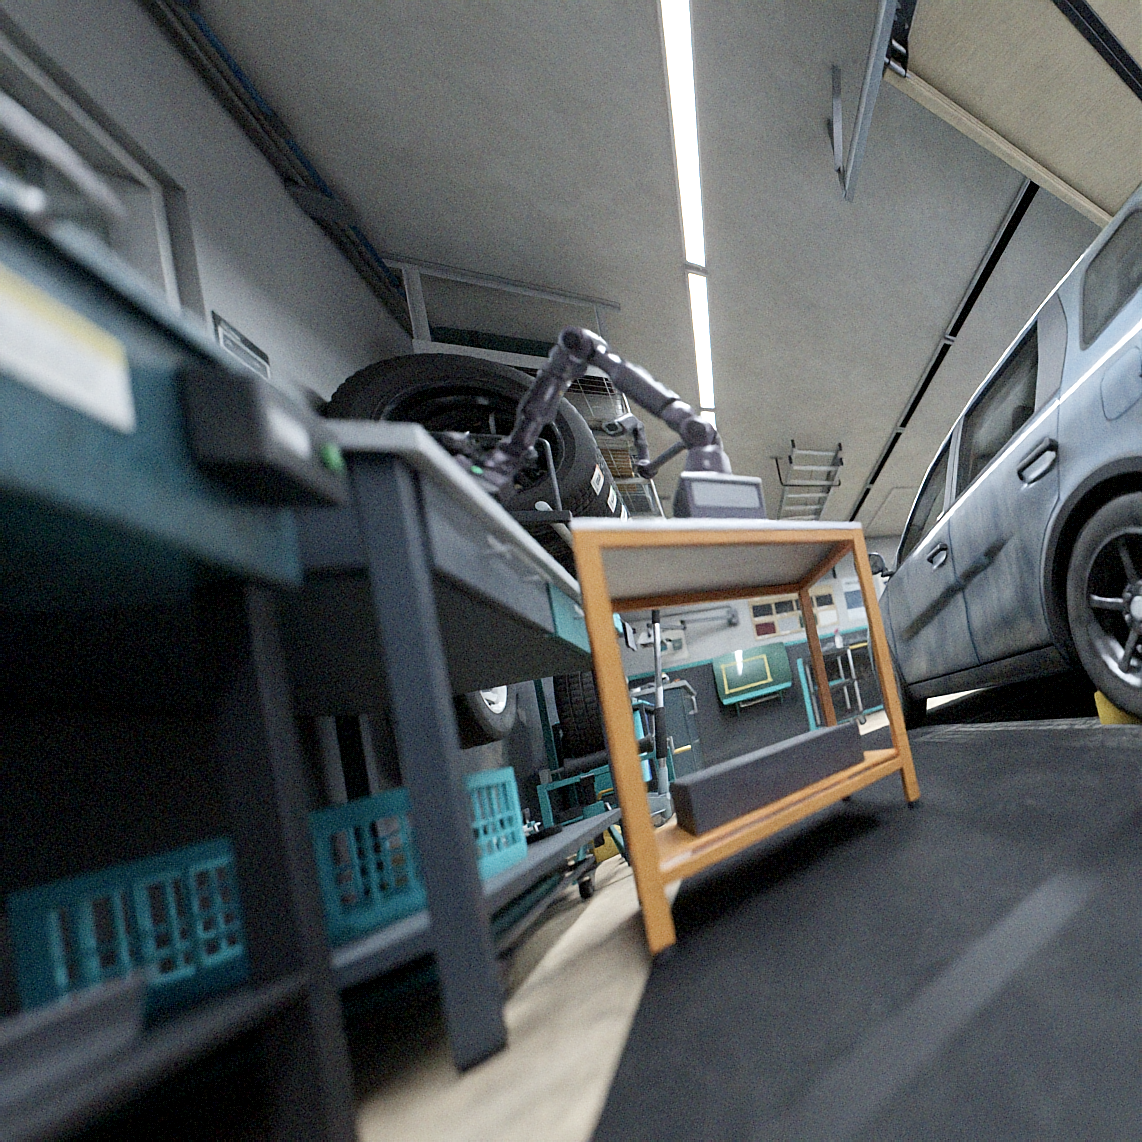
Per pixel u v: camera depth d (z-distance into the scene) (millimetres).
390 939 588
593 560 758
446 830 615
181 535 418
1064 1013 384
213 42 1188
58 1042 353
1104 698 1336
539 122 1542
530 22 1339
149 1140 692
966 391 3879
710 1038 500
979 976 461
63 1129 300
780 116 1726
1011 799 961
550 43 1387
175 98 1163
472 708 1500
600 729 2412
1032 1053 357
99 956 737
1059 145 1936
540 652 1208
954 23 1460
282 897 476
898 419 3968
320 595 642
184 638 640
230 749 472
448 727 640
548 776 2302
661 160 1742
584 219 1848
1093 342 1211
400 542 634
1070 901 538
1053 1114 307
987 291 2880
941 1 1402
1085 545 1250
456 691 1316
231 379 459
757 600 5598
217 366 484
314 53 1275
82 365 371
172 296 1092
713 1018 535
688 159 1737
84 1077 360
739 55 1537
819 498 4725
